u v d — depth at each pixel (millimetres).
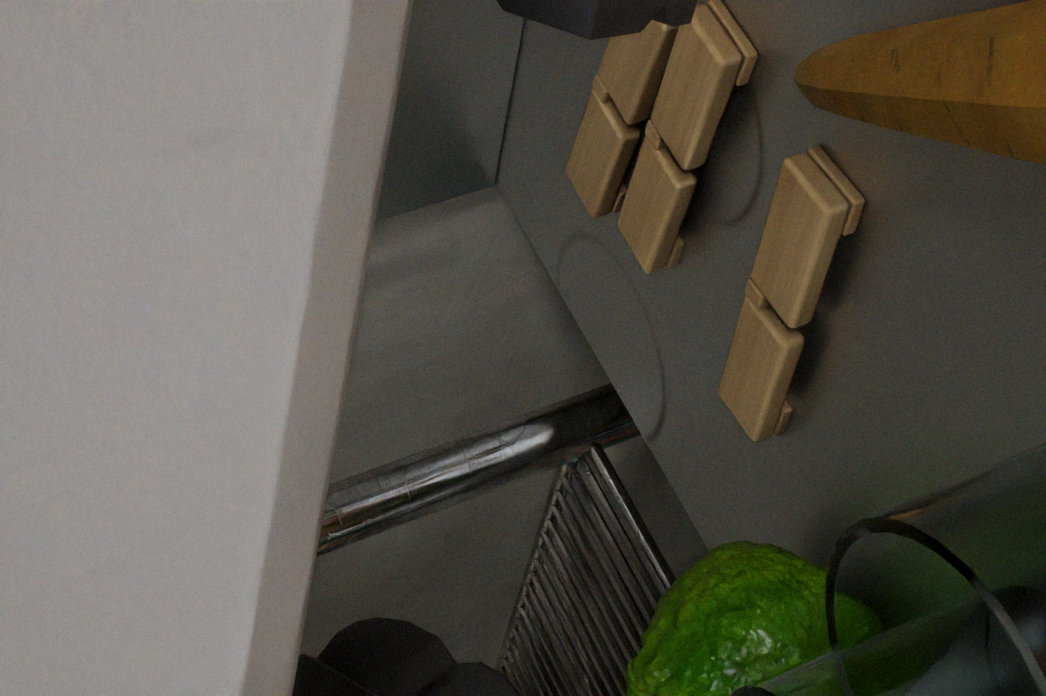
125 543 60
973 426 380
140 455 59
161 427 59
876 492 431
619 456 972
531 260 722
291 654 76
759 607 438
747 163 439
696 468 534
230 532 65
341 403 71
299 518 71
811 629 438
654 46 442
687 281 496
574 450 622
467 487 605
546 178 574
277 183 59
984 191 348
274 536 69
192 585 65
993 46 289
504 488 930
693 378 514
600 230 545
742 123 434
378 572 948
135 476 59
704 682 436
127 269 54
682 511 1114
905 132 332
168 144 53
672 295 509
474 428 843
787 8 397
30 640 57
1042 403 353
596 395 630
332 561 903
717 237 469
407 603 1014
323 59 58
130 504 59
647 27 442
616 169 495
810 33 391
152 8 50
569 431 619
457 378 786
